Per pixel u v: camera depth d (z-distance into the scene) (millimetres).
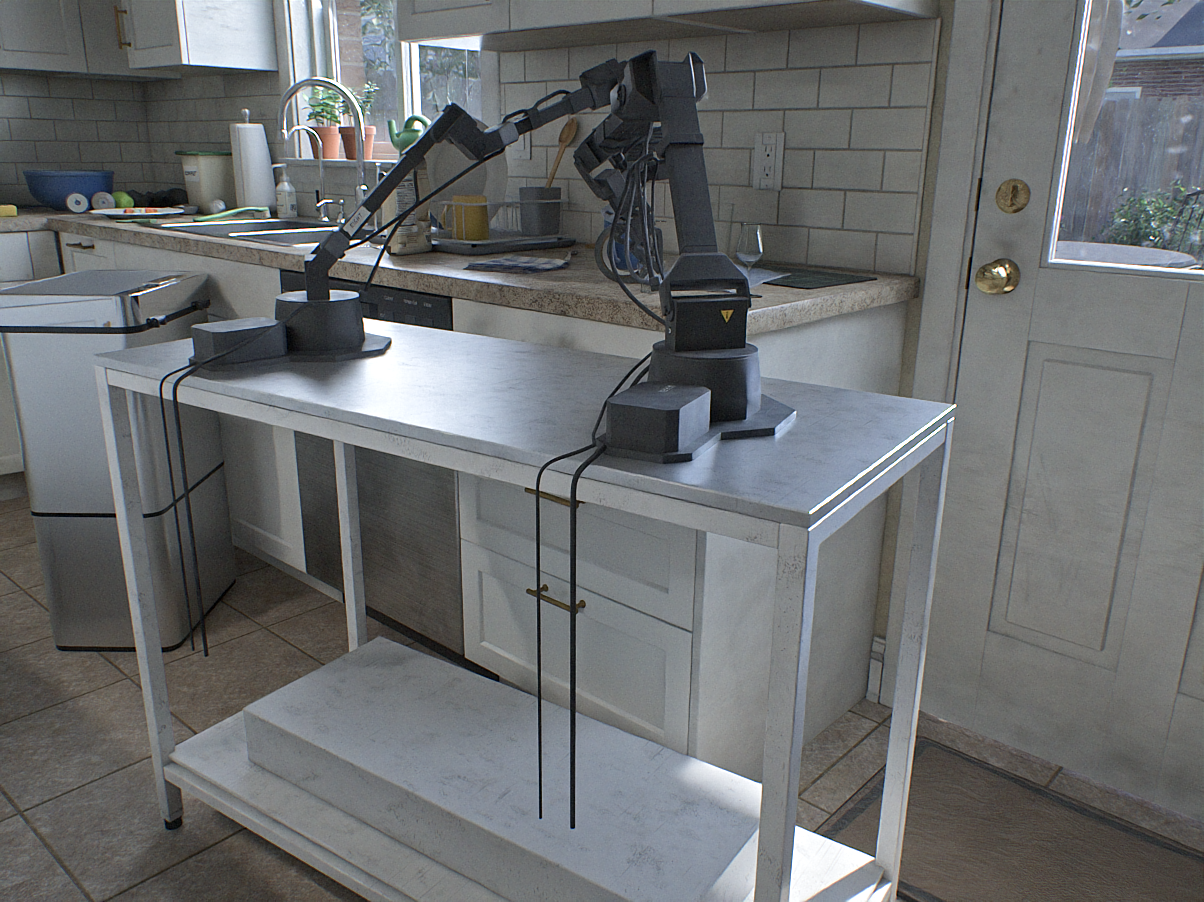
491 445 1049
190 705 2081
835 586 1916
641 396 1027
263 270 2273
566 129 2360
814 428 1115
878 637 2093
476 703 1640
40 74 3464
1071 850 1665
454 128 1439
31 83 3522
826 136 1924
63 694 2117
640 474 951
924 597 1283
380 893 1382
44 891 1560
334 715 1601
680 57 2113
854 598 1993
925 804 1778
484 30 2050
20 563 2771
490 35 2090
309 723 1578
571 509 965
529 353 1503
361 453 2152
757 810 1382
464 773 1457
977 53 1693
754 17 1758
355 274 2011
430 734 1552
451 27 2115
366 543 2218
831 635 1949
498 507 1885
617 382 1323
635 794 1414
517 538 1853
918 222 1835
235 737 1713
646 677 1707
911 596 1293
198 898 1549
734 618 1652
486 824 1347
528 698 1657
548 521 1794
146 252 2671
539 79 2402
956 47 1714
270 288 2269
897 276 1873
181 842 1673
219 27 2983
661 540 1613
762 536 890
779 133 1985
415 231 2138
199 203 3287
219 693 2127
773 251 2060
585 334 1618
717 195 2124
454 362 1434
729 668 1675
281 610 2510
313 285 1449
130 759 1896
